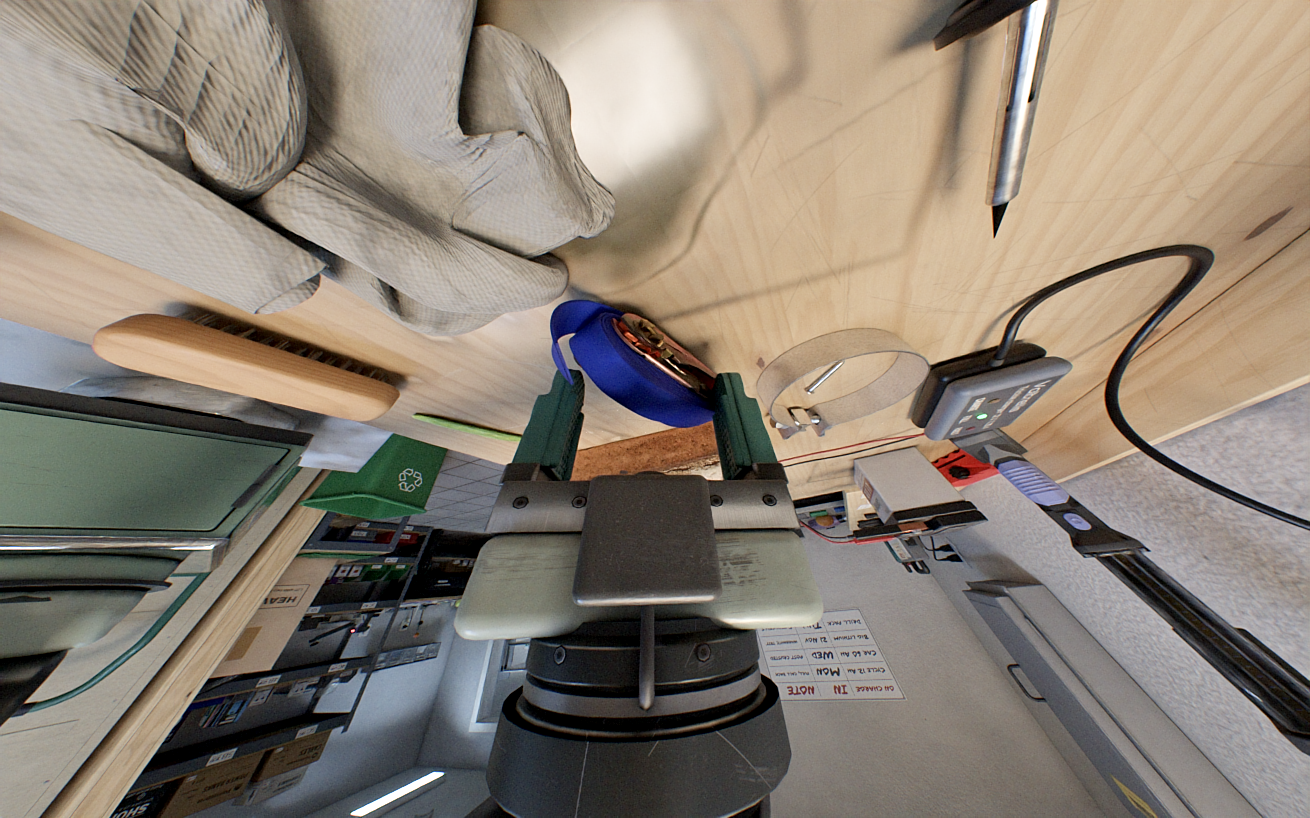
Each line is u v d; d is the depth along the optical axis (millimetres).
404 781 2603
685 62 92
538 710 66
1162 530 360
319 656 2684
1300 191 153
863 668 1483
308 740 2140
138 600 316
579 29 85
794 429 274
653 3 82
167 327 127
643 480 80
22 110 58
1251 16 97
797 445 379
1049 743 1169
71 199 68
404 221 97
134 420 338
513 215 103
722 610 77
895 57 96
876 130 112
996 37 95
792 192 127
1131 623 479
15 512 263
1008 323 203
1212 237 171
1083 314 218
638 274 152
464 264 104
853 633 1574
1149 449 218
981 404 242
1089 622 576
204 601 1145
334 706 2627
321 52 81
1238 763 428
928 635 1468
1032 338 237
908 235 150
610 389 144
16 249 115
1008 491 601
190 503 325
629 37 87
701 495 78
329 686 2418
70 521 276
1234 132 126
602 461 299
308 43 80
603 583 63
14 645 257
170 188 71
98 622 286
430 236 102
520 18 82
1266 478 256
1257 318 205
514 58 79
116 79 55
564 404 137
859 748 1340
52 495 278
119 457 313
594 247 138
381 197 102
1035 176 132
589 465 300
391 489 1398
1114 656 559
